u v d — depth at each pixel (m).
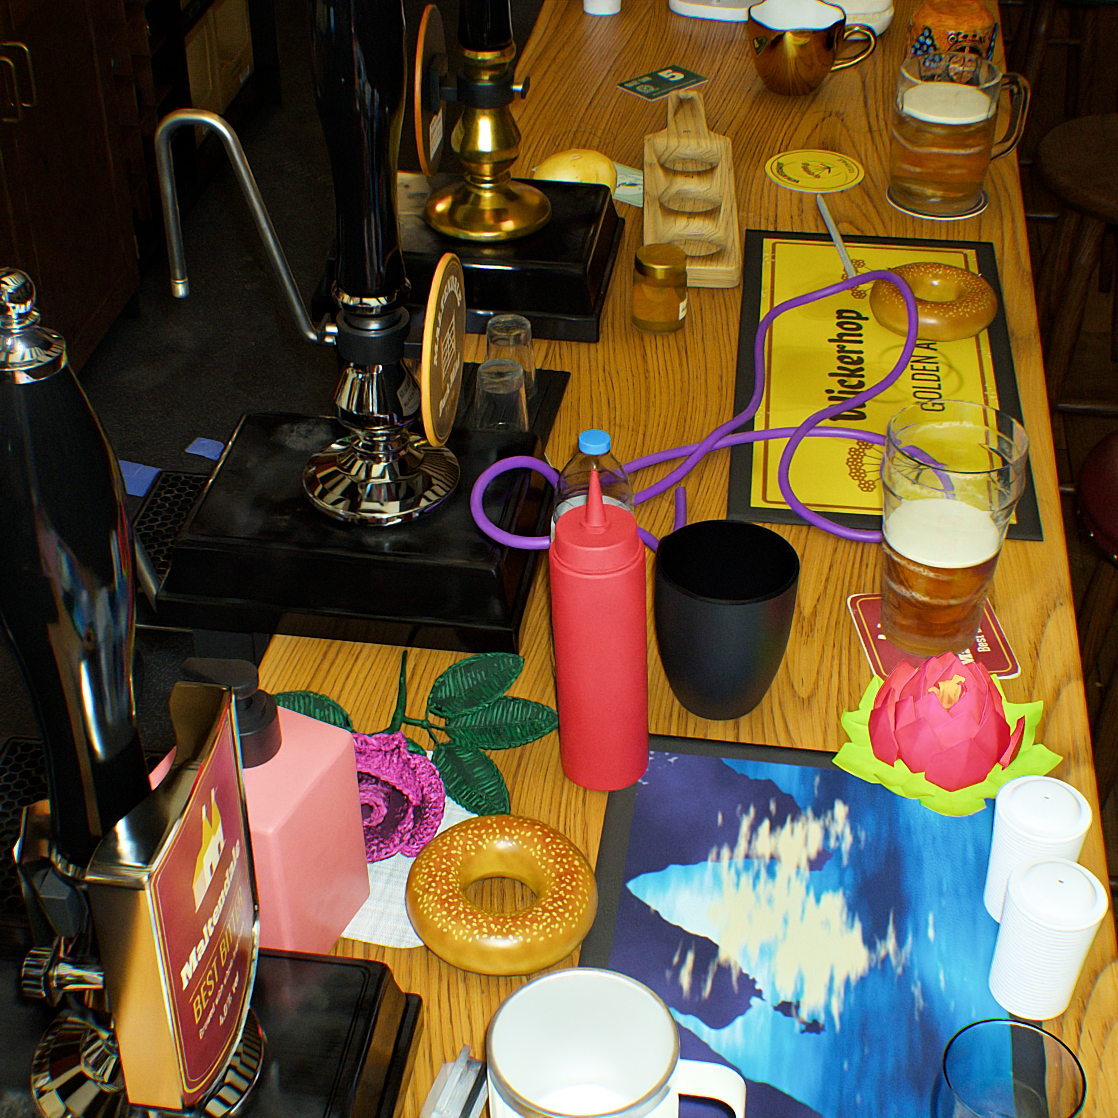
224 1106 0.842
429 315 1.140
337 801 0.961
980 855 1.070
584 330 1.535
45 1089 0.847
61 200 3.296
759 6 1.961
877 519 1.339
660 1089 0.801
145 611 1.767
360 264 1.148
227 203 4.200
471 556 1.200
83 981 0.774
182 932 0.761
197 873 0.769
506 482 1.269
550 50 2.064
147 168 3.861
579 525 1.033
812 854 1.069
